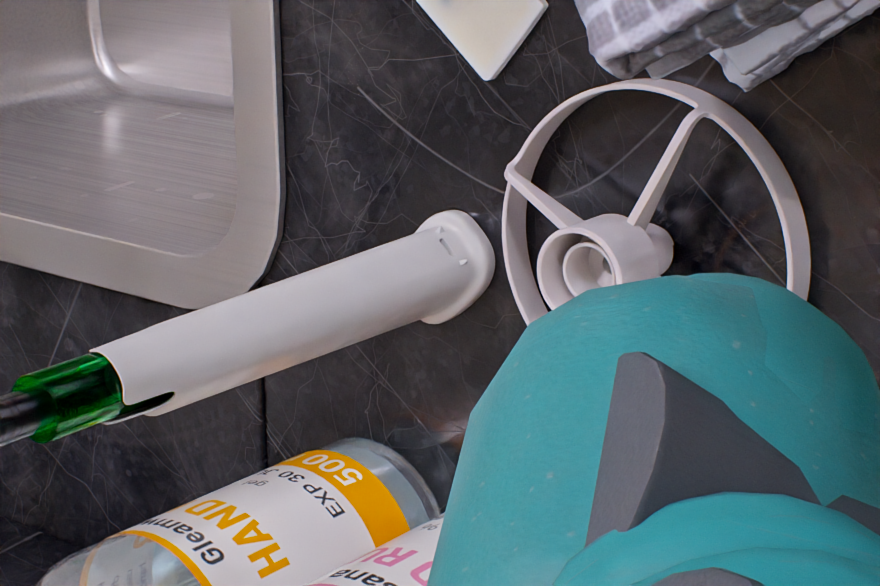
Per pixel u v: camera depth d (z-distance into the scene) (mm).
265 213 617
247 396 653
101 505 727
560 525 90
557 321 104
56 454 739
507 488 95
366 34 573
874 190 471
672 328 98
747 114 490
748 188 496
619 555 83
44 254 704
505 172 528
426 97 563
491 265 559
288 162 610
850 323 485
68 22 908
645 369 93
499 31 535
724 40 431
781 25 444
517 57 536
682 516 84
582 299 104
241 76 608
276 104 602
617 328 100
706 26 416
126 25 902
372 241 593
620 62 426
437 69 558
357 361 611
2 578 713
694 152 504
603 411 95
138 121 852
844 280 483
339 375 619
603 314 101
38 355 730
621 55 421
